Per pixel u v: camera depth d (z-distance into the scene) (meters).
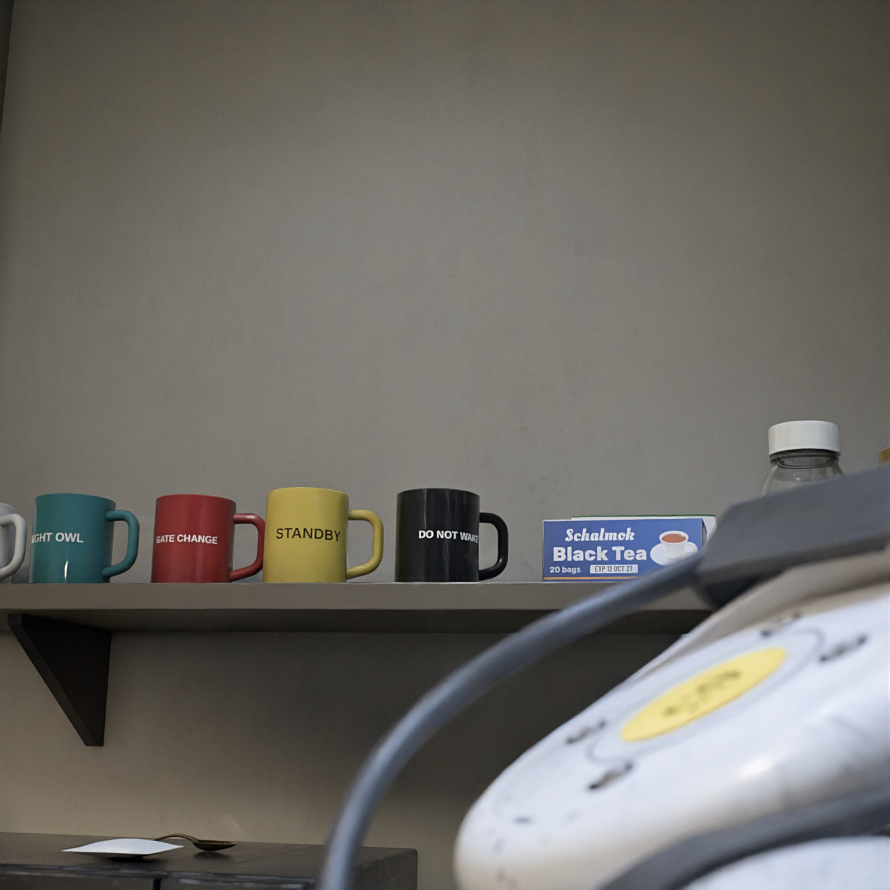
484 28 1.590
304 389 1.541
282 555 1.296
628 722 0.219
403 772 1.423
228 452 1.544
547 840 0.182
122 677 1.513
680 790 0.172
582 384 1.472
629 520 1.209
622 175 1.514
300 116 1.618
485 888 0.191
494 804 0.216
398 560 1.302
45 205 1.667
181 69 1.667
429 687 1.436
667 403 1.447
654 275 1.481
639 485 1.435
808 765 0.166
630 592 0.254
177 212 1.625
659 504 1.426
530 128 1.550
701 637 0.248
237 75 1.648
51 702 1.525
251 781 1.456
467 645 1.437
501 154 1.551
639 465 1.439
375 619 1.309
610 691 1.395
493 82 1.573
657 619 1.244
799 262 1.450
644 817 0.172
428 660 1.443
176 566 1.341
